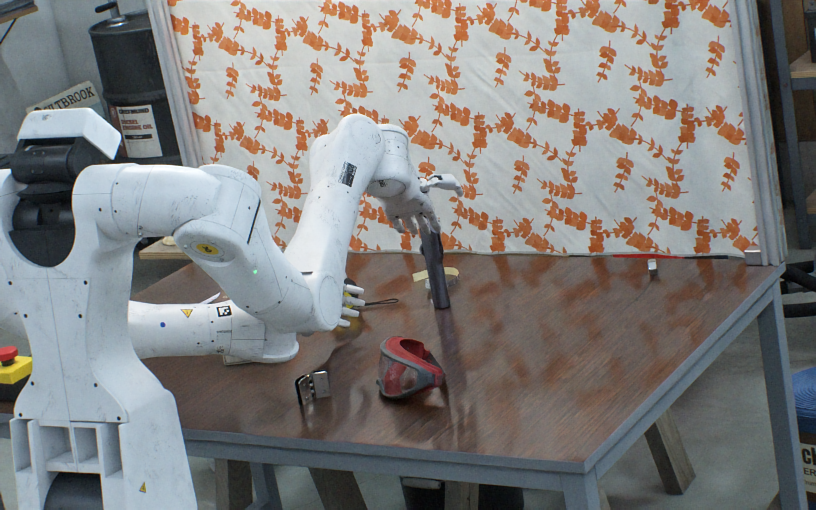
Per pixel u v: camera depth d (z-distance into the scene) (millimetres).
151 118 6329
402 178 2736
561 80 3152
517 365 2798
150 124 6338
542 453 2470
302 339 3089
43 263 2406
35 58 7085
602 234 3224
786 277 4584
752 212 3045
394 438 2610
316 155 2715
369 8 3303
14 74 6987
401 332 3035
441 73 3280
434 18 3245
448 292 3190
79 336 2394
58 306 2400
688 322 2844
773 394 3091
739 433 4224
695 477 4044
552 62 3149
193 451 2814
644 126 3109
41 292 2408
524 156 3251
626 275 3109
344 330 3095
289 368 2964
